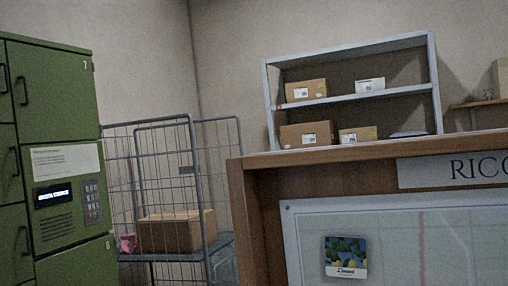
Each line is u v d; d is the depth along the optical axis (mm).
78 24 2577
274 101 3649
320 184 599
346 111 3431
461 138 480
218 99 3843
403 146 503
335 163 589
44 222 1640
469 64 3085
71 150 1800
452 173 535
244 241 588
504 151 513
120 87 2888
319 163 543
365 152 520
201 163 3841
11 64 1570
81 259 1794
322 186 598
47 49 1732
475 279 532
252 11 3666
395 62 3269
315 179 601
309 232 607
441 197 540
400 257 563
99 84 2698
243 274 592
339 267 584
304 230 609
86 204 1847
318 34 3471
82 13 2618
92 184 1892
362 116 3388
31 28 2254
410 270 560
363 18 3333
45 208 1650
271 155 566
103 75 2741
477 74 3070
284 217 619
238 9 3711
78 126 1850
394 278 568
